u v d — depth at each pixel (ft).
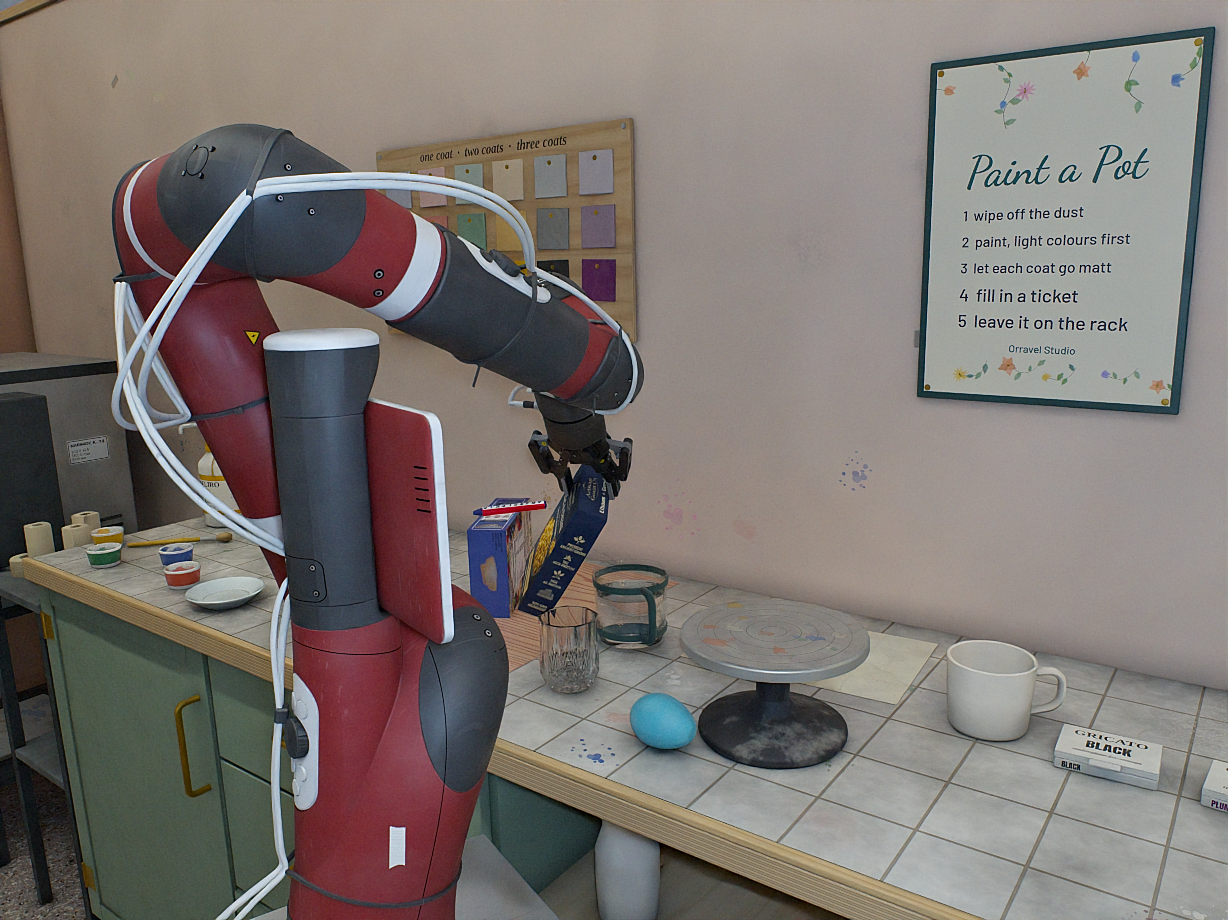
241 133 2.084
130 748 5.558
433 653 2.433
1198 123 3.433
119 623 5.298
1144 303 3.643
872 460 4.461
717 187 4.686
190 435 8.107
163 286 2.462
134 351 2.012
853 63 4.175
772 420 4.738
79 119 8.291
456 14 5.486
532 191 5.337
